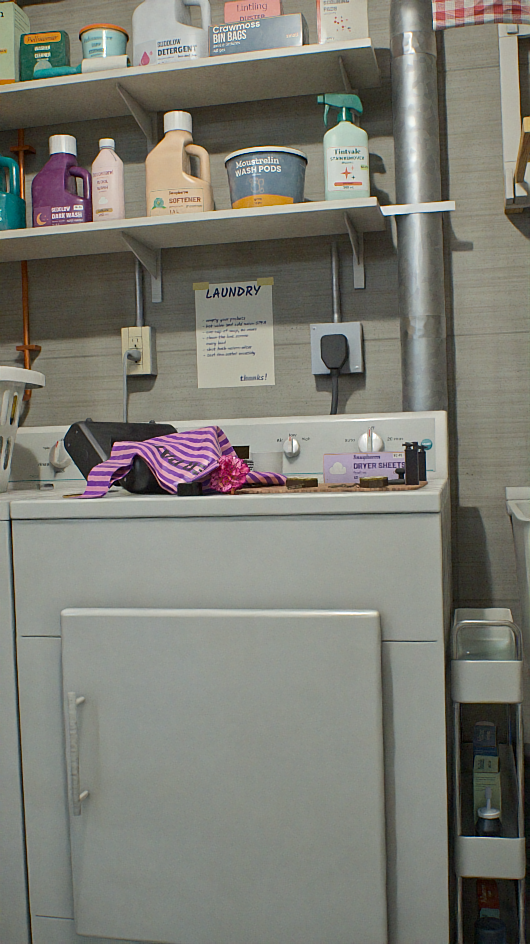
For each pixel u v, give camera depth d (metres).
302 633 1.365
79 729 1.444
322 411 2.199
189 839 1.412
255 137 2.212
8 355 2.363
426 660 1.358
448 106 2.115
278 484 1.637
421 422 1.910
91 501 1.456
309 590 1.391
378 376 2.169
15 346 2.358
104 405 2.313
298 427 1.963
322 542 1.385
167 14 2.041
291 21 1.920
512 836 1.527
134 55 2.081
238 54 1.940
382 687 1.360
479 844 1.385
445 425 1.900
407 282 2.048
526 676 2.119
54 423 2.342
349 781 1.357
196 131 2.242
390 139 2.145
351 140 1.957
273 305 2.215
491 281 2.108
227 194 2.231
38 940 1.504
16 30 2.151
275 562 1.401
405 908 1.376
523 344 2.098
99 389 2.314
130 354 2.194
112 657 1.428
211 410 2.255
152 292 2.265
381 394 2.169
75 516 1.462
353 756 1.355
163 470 1.534
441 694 1.355
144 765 1.423
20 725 1.498
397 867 1.376
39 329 2.343
